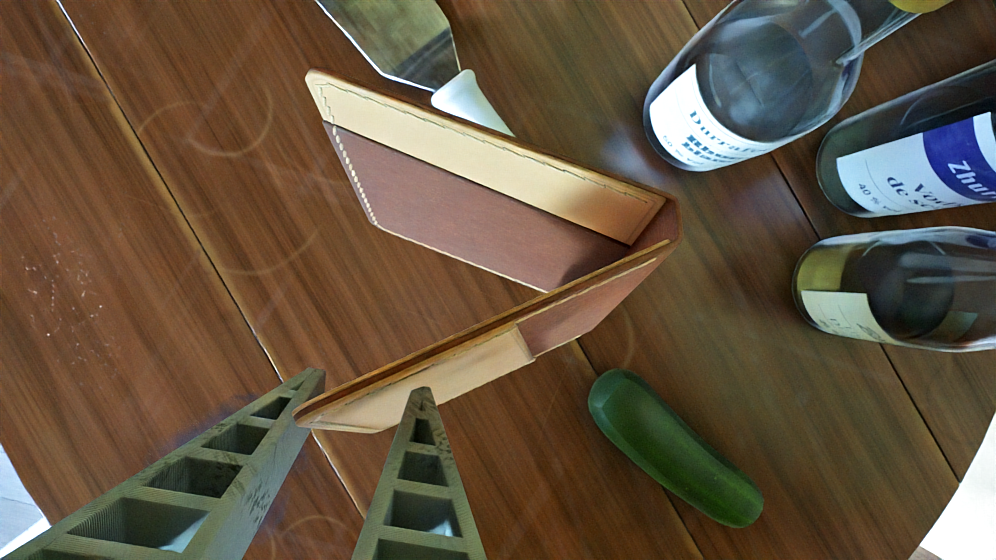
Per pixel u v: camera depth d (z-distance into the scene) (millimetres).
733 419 505
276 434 132
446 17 498
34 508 1216
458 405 497
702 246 505
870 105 510
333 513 493
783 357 507
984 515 968
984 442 871
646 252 136
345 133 169
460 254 238
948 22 513
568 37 502
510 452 498
